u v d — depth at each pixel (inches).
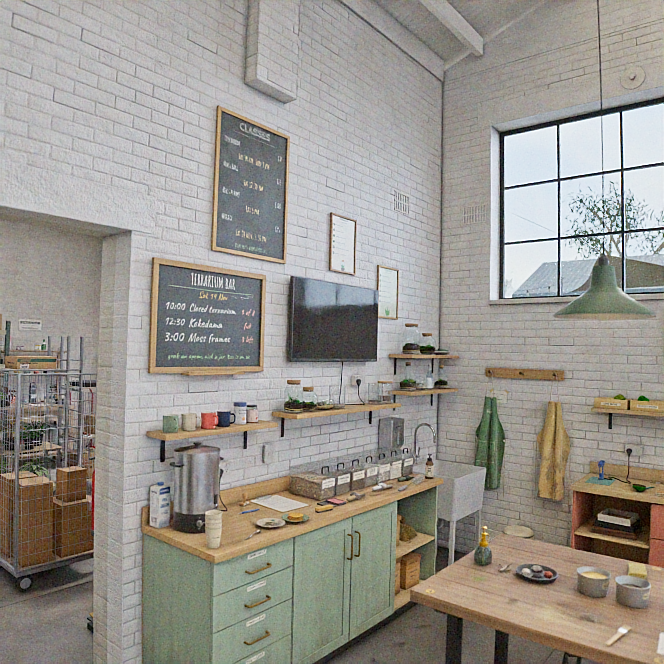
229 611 97.79
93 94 101.82
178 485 106.79
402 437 175.46
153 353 111.18
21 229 310.73
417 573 156.64
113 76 104.88
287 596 109.39
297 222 145.53
